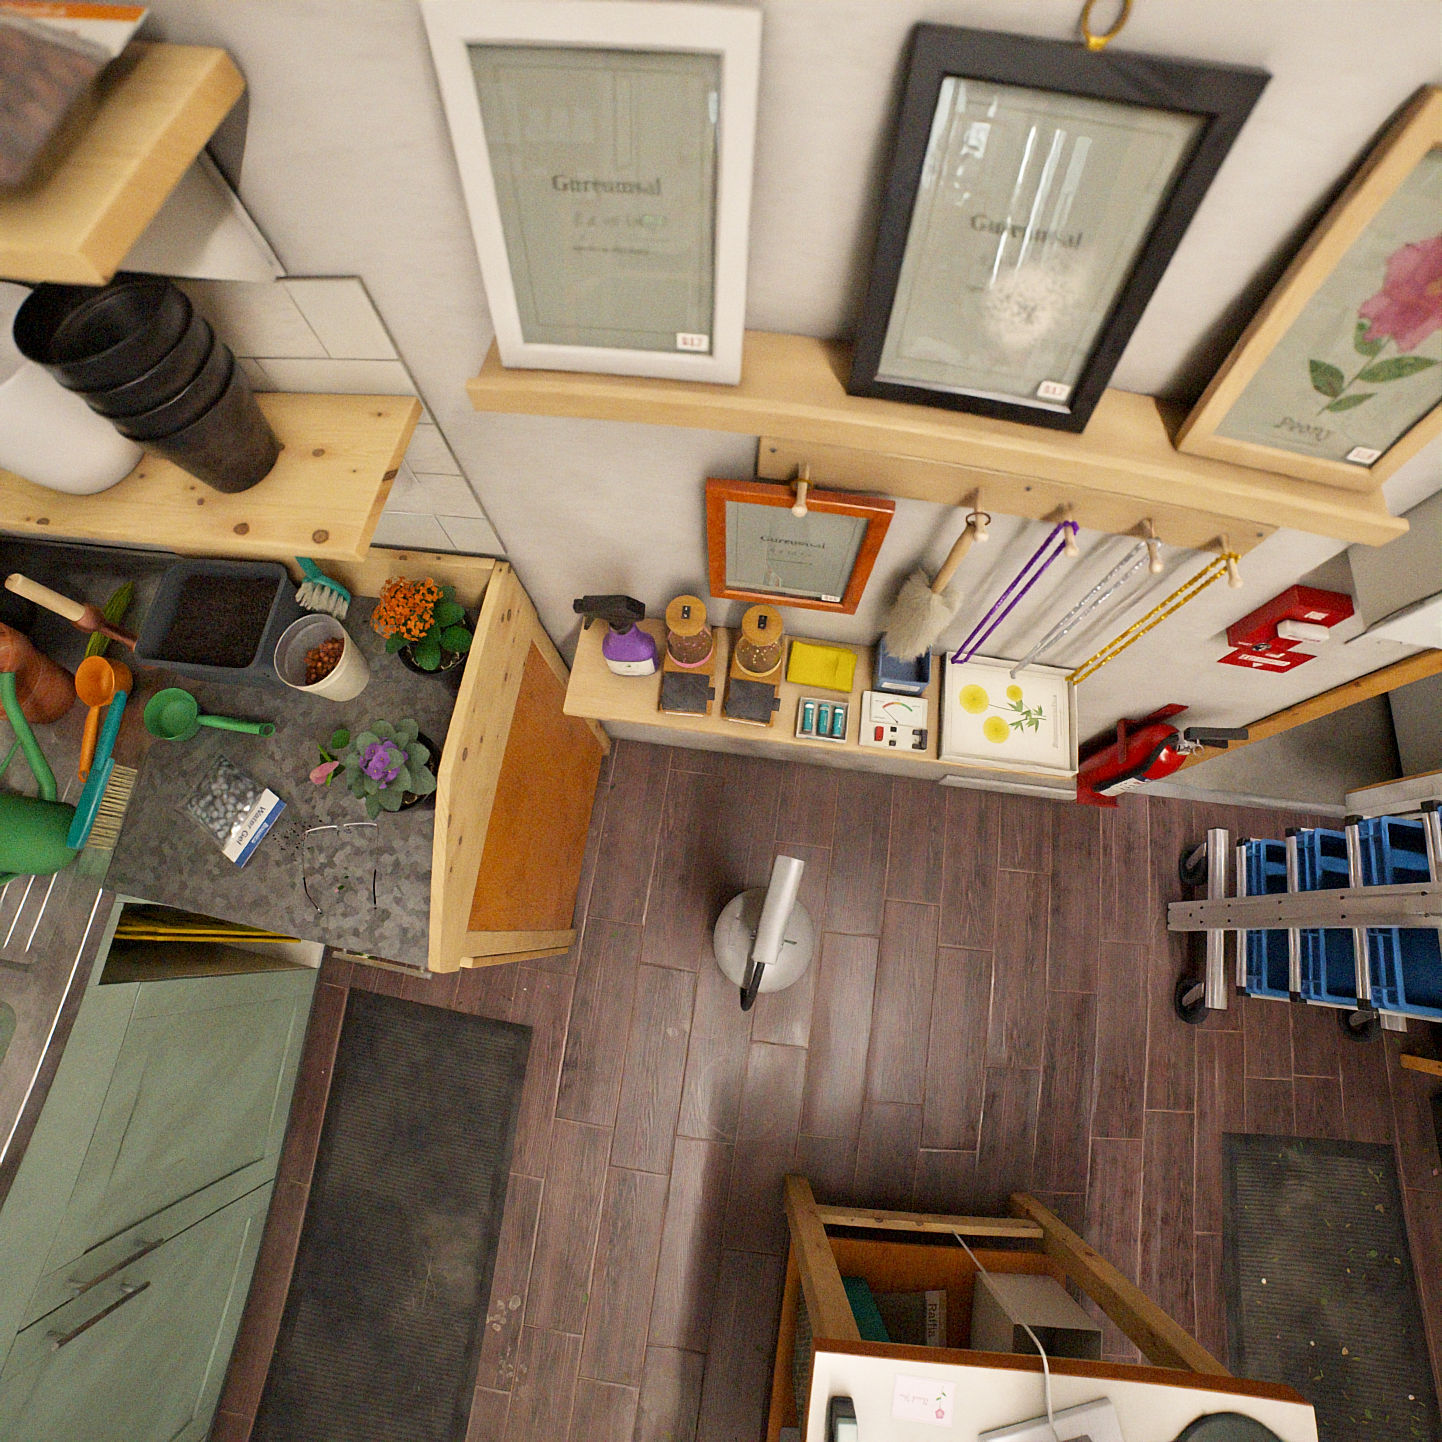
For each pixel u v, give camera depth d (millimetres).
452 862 953
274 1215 1589
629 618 952
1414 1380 1494
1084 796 1485
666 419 544
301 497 638
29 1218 924
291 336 605
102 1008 1020
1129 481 523
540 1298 1550
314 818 1051
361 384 669
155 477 649
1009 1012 1797
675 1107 1715
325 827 1016
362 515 631
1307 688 1051
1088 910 1885
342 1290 1535
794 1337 1335
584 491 841
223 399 541
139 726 1095
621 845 1934
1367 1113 1693
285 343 615
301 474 647
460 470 814
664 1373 1498
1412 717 1974
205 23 362
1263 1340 1518
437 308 573
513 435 747
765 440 682
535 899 1413
